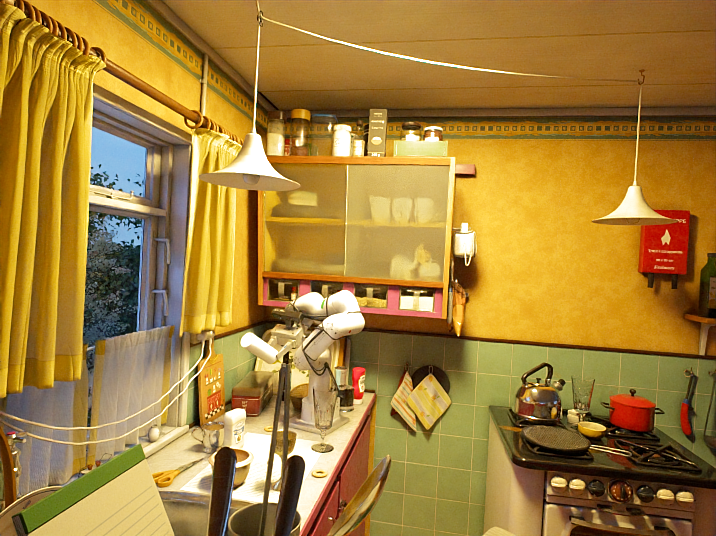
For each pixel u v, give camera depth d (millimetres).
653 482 1417
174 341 1552
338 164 1876
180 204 1547
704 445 1927
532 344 2047
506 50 1522
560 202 2037
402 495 2160
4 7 761
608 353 1995
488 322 2095
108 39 1153
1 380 820
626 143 1988
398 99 2027
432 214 1821
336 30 1449
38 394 1035
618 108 1980
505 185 2080
